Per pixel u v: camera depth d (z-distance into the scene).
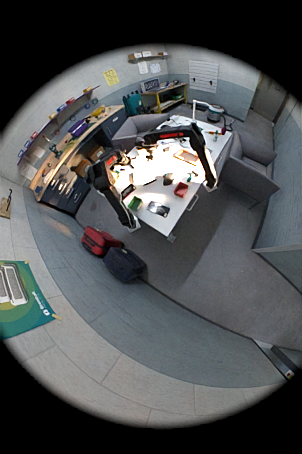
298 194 0.653
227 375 0.343
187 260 1.482
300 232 0.551
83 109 0.927
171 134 0.412
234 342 0.873
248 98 0.956
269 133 1.614
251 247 1.375
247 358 0.559
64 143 1.140
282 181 1.042
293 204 0.730
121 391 0.151
